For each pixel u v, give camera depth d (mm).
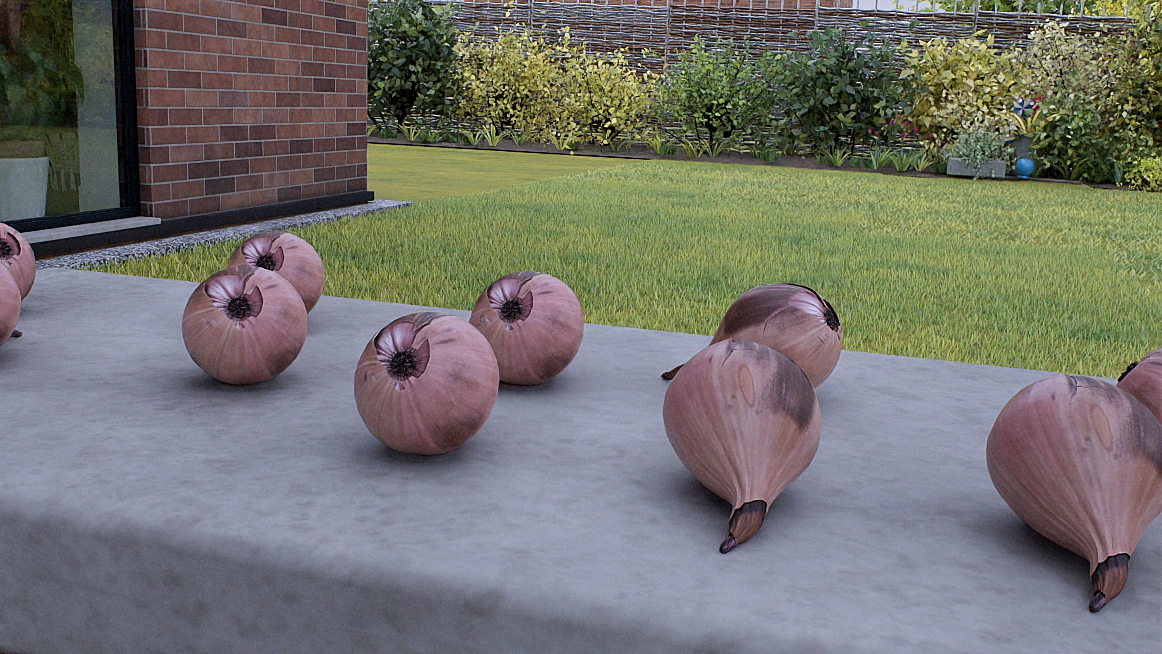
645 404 356
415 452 291
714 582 226
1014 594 226
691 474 291
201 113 4564
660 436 323
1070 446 237
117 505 253
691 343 448
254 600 239
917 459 312
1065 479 236
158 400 336
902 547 248
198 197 4604
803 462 263
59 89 4041
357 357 401
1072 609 220
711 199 7188
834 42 12280
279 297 344
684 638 211
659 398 364
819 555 242
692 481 286
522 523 253
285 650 239
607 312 3383
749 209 6805
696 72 12203
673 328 3141
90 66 4299
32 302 472
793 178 9746
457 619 225
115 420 315
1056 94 11260
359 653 234
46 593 257
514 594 221
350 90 5749
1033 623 214
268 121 5047
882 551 246
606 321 3199
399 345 281
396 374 278
